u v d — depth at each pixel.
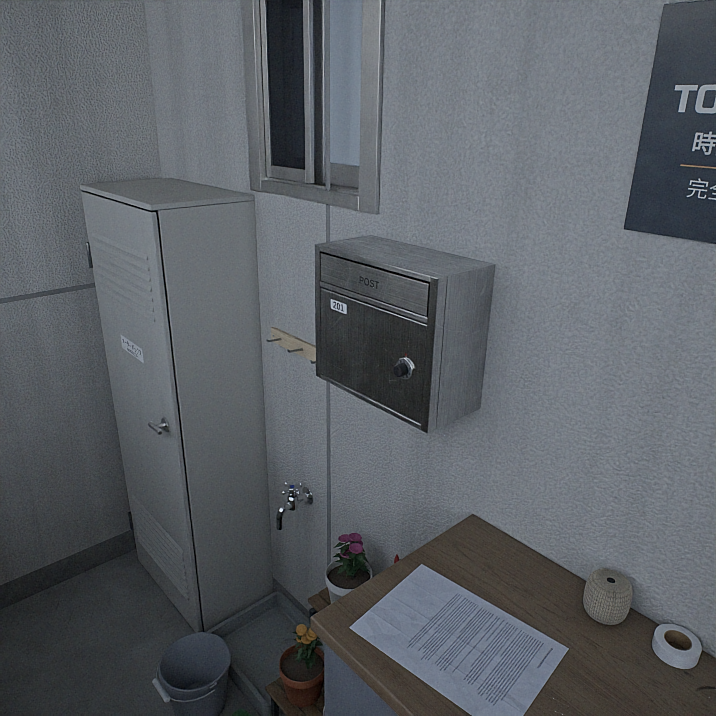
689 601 0.992
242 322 1.761
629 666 0.960
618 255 0.940
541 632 1.021
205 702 1.704
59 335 1.993
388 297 1.124
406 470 1.460
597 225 0.954
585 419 1.056
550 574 1.149
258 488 2.000
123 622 2.095
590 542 1.111
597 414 1.036
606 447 1.038
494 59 1.017
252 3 1.446
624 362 0.976
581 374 1.040
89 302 2.026
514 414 1.171
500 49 1.004
